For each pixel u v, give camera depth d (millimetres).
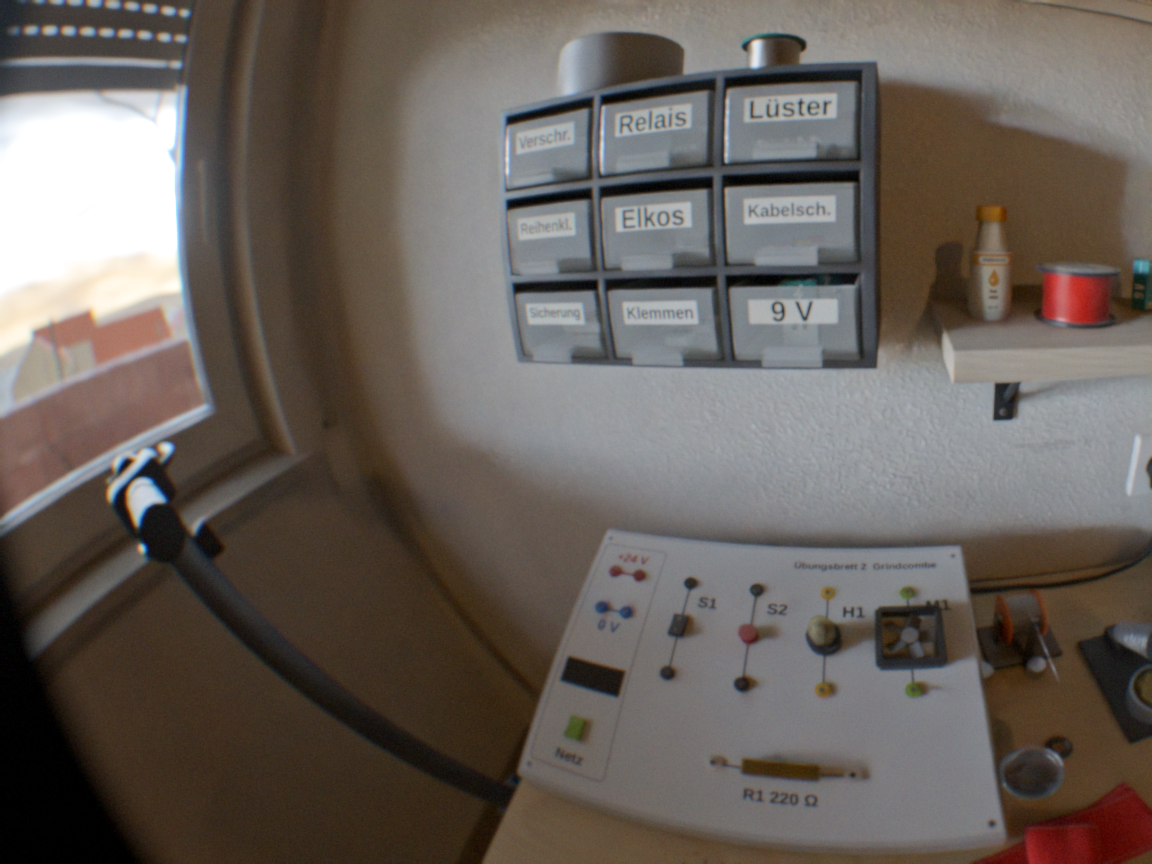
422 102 335
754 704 285
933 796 231
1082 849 187
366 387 396
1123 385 500
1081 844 192
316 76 257
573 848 134
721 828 185
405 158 346
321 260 334
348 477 357
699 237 348
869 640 354
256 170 183
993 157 434
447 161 360
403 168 348
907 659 329
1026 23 407
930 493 506
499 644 523
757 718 275
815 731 273
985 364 297
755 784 223
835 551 440
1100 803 232
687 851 170
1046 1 399
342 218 338
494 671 542
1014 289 464
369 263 363
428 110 340
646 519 483
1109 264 468
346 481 351
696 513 487
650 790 196
